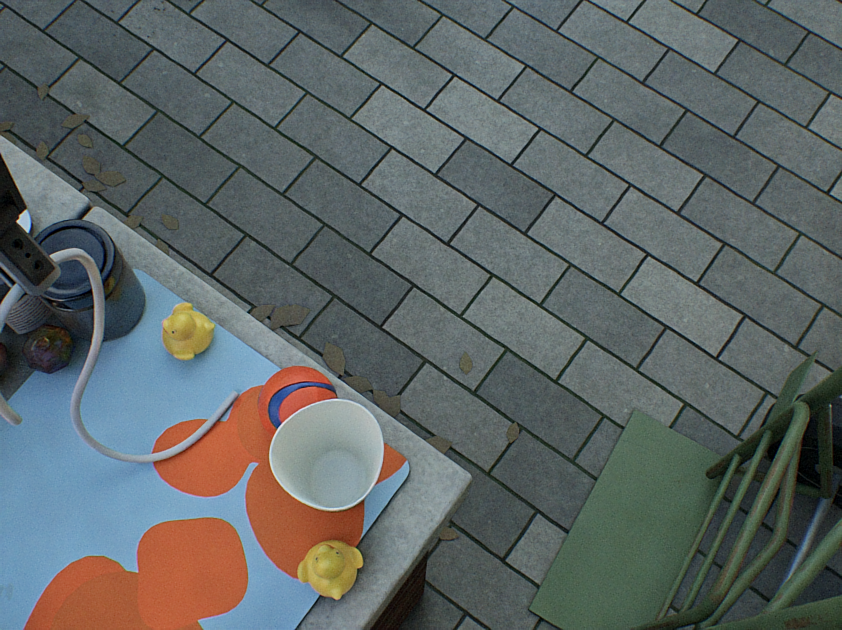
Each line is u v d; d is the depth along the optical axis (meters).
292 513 0.818
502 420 1.696
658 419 1.700
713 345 1.748
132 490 0.823
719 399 1.713
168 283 0.893
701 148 1.887
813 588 1.604
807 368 1.411
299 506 0.820
